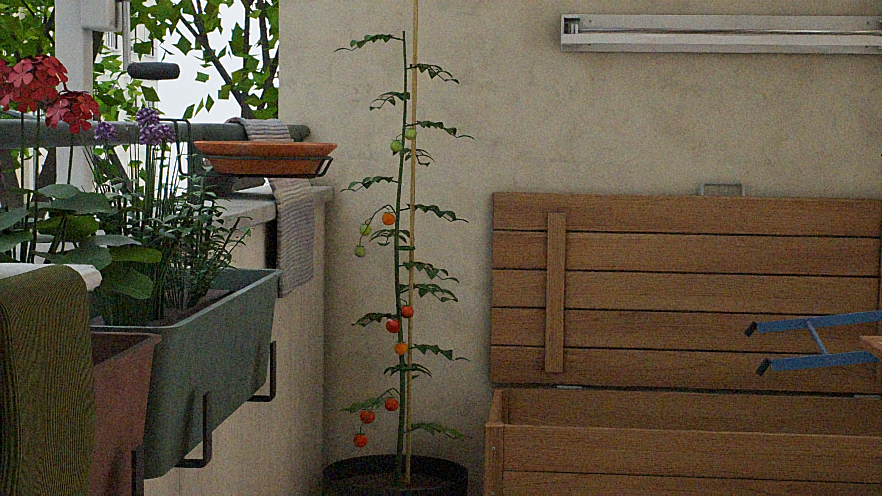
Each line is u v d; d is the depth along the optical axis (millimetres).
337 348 3526
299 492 3210
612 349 3443
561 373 3456
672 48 3386
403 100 3460
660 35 3254
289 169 2148
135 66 1886
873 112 3375
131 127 1992
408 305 3186
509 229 3439
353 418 3538
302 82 3475
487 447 3008
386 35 3156
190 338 1374
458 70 3443
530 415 3441
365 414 3165
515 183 3456
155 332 1292
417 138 3465
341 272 3509
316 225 3368
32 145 1623
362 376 3527
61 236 1214
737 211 3391
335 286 3513
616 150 3430
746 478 2986
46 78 1081
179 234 1376
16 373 430
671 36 3253
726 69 3393
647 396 3415
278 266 2748
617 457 2994
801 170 3399
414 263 3492
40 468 460
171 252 1382
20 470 431
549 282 3422
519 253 3440
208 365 1468
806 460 2963
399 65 3453
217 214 1742
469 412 3514
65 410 477
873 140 3380
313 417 3385
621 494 3000
